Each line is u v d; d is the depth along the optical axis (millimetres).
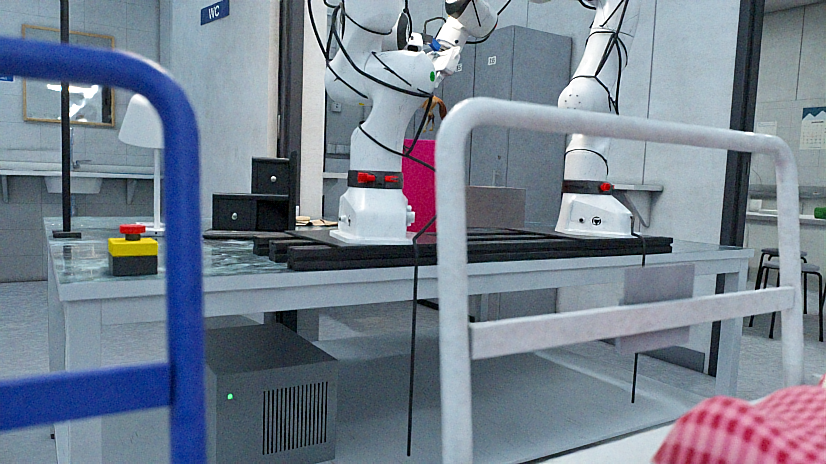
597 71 1519
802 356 832
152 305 983
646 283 675
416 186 1696
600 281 1538
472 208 2250
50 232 1559
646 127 667
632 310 648
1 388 353
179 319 406
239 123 2692
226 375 1312
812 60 6131
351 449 1530
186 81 3102
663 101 3225
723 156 2953
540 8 3979
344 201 1292
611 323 632
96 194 4884
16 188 4594
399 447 1552
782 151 822
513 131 3566
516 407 1858
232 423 1329
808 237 5653
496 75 3608
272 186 1596
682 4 3122
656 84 3259
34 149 4630
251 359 1424
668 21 3192
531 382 2095
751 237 6101
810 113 6147
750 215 4233
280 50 2672
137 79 396
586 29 3657
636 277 665
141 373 393
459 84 3915
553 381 2114
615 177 3496
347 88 1278
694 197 3085
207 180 2956
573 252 1479
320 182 2554
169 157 409
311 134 2511
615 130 643
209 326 2991
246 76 2631
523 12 4114
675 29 3158
